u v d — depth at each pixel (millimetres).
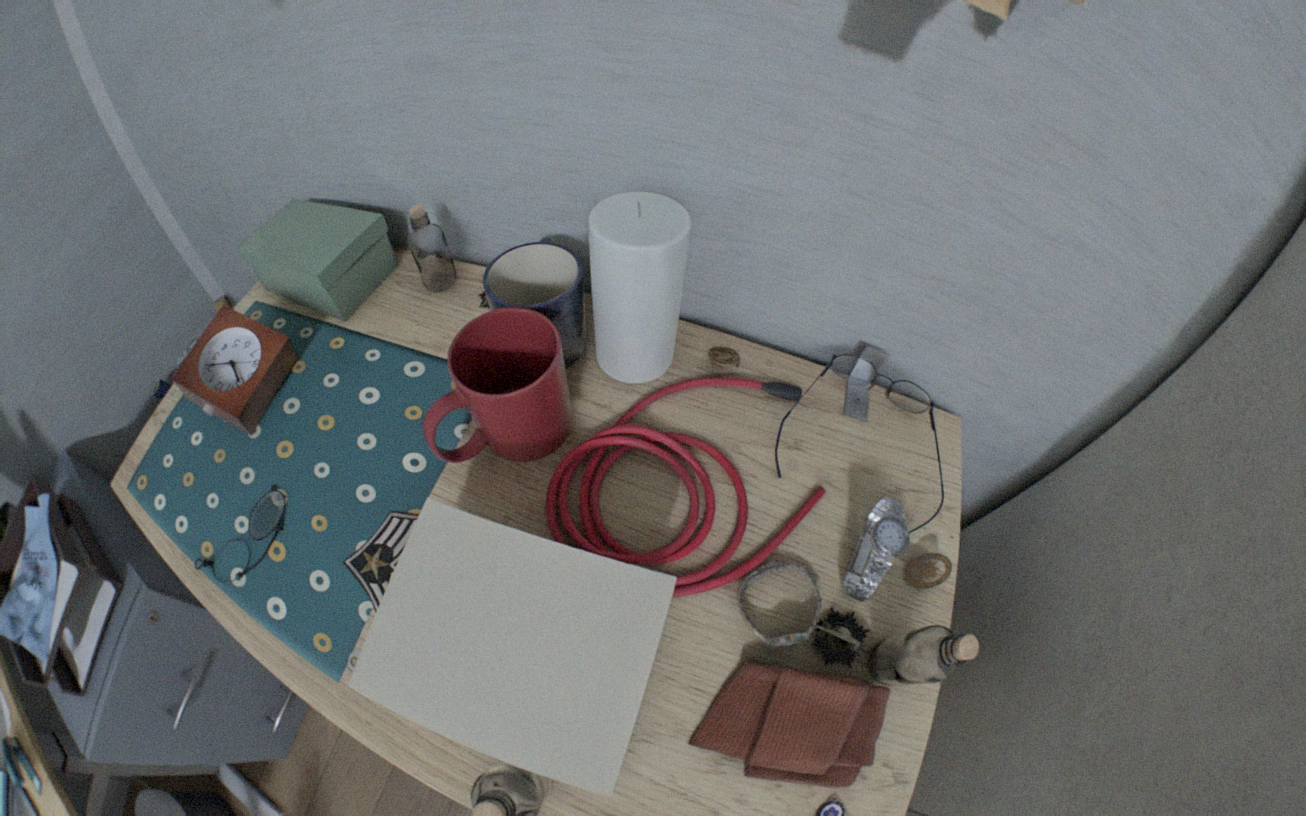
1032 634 338
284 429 387
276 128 427
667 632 309
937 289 332
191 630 546
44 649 263
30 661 239
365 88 354
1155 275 203
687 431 396
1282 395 100
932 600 314
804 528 350
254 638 281
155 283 753
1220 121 89
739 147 309
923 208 284
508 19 271
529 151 376
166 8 256
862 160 277
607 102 314
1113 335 264
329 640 290
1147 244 193
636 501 362
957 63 190
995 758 294
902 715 267
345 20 287
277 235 441
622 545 337
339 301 441
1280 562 79
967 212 268
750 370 431
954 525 348
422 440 386
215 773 734
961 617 484
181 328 874
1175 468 212
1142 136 144
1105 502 297
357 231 432
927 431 399
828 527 350
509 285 405
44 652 260
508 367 392
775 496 365
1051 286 271
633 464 379
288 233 441
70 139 372
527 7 259
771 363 436
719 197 353
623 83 296
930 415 380
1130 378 279
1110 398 308
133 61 336
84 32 257
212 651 596
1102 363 289
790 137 287
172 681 490
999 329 329
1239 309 147
